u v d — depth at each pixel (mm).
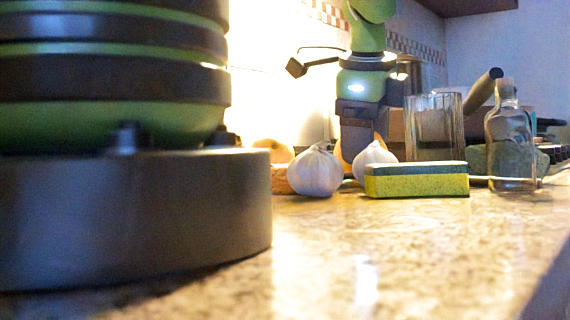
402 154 864
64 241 204
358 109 697
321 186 518
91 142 239
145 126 245
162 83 244
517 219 346
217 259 233
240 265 239
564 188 543
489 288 188
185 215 225
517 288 187
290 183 535
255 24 1191
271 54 1236
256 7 1199
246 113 1138
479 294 181
